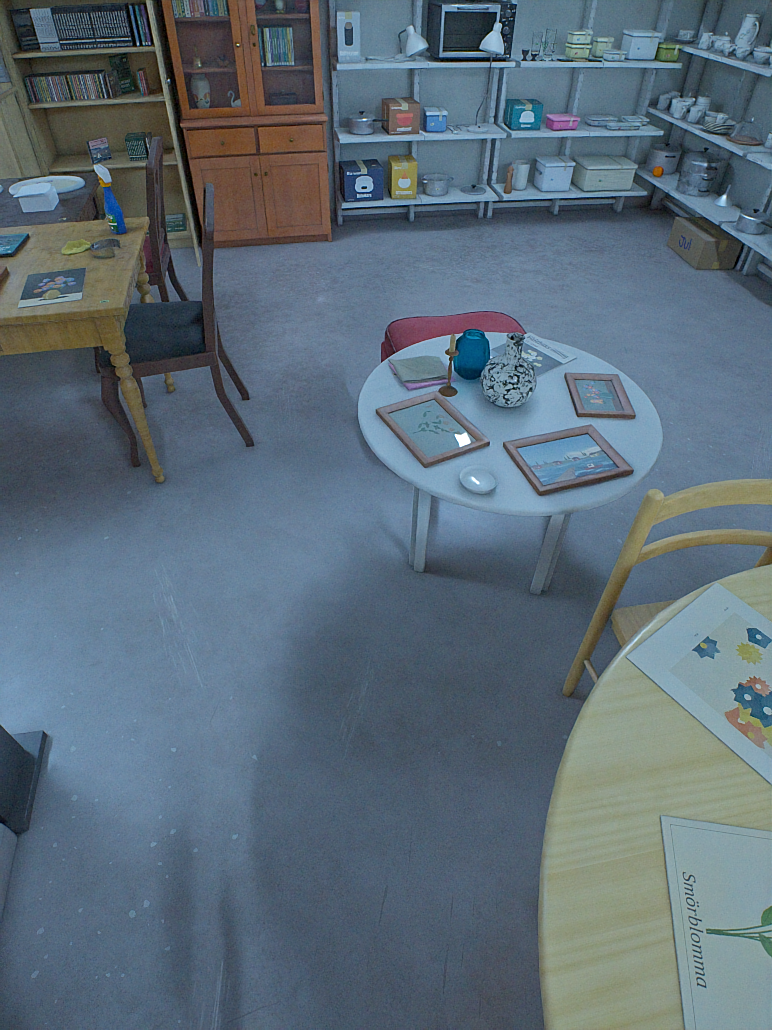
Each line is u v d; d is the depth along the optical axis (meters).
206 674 1.794
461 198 4.091
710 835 0.807
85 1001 1.235
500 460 1.631
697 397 2.848
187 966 1.285
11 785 1.499
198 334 2.217
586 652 1.580
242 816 1.511
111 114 3.686
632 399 1.843
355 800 1.543
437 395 1.819
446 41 3.679
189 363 2.215
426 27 3.675
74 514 2.259
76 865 1.423
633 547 1.287
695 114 3.778
